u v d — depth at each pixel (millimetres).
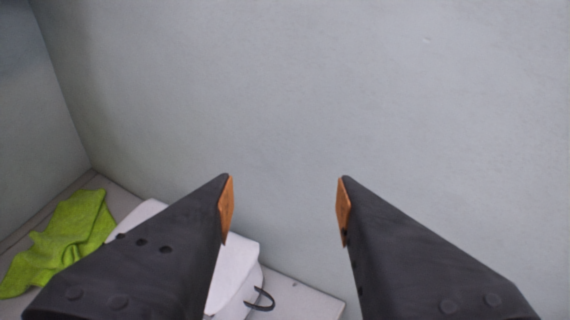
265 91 294
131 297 63
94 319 56
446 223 272
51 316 56
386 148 263
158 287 68
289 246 425
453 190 250
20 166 521
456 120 217
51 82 539
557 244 217
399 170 268
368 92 243
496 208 235
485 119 203
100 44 393
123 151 536
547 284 243
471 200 245
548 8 142
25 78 485
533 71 165
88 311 57
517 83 176
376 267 81
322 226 365
